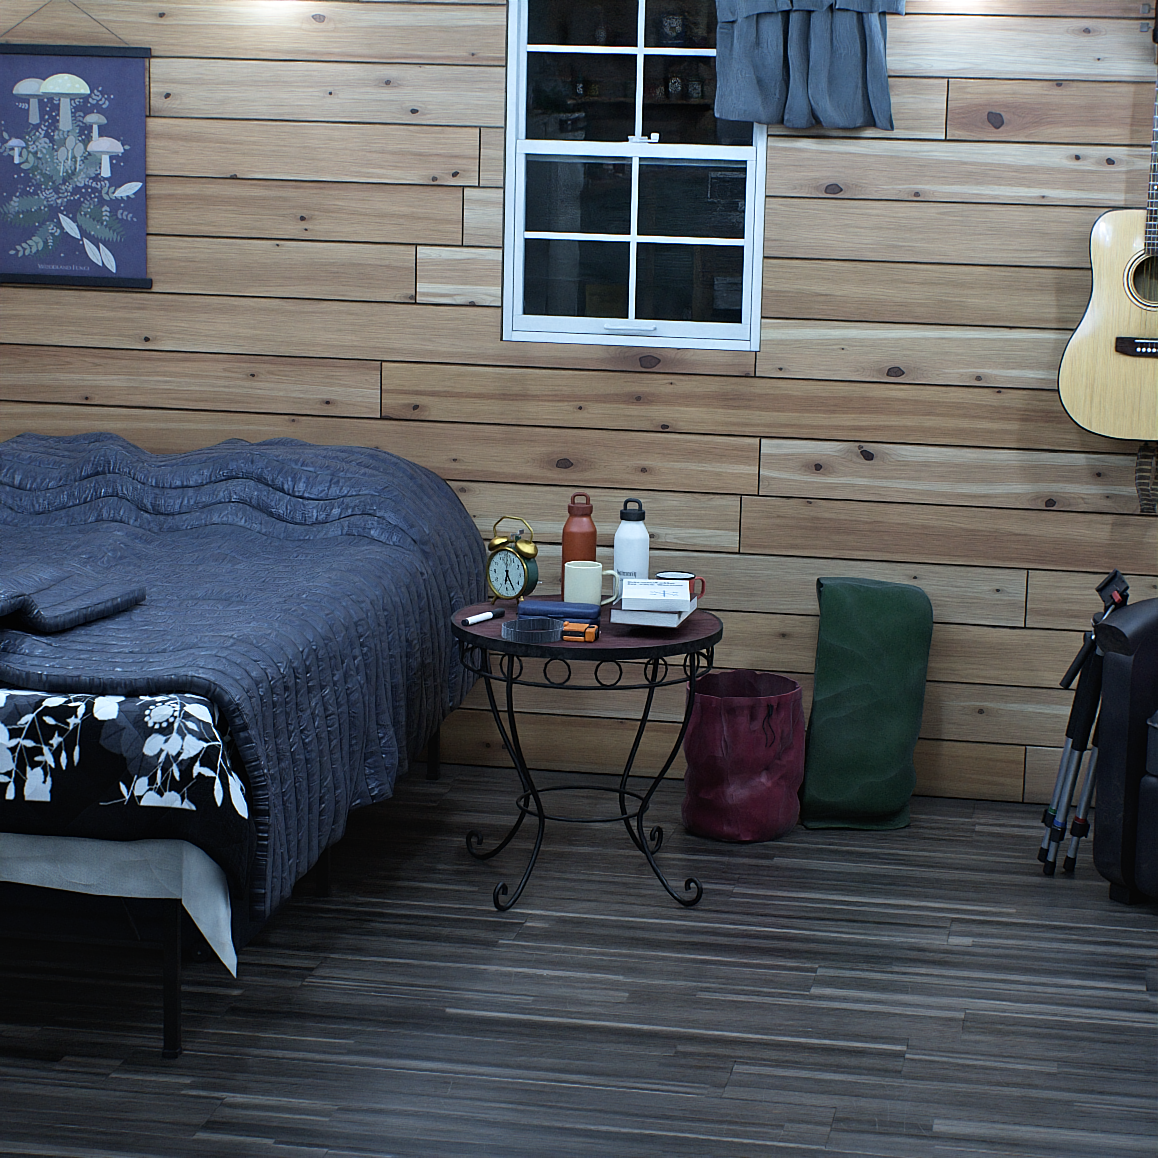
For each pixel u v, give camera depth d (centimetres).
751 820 655.0
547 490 704.8
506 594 624.7
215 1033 528.2
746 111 657.7
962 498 687.2
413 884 621.1
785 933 593.7
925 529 690.0
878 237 680.1
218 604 574.2
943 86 671.6
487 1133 484.0
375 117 696.3
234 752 517.4
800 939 590.0
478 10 687.4
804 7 654.4
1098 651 619.7
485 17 687.4
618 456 700.2
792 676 702.0
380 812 676.4
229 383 714.2
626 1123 489.8
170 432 719.2
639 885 624.1
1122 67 663.8
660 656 592.3
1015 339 678.7
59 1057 514.6
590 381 698.2
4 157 713.4
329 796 556.4
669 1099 501.1
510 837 634.4
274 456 658.8
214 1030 529.8
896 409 686.3
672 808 685.7
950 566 690.8
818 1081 511.2
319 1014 539.4
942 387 683.5
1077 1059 525.3
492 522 708.6
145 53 702.1
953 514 688.2
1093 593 685.8
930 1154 479.5
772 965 573.3
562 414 700.8
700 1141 482.7
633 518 622.5
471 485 707.9
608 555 704.9
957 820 681.1
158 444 720.3
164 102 704.8
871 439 688.6
